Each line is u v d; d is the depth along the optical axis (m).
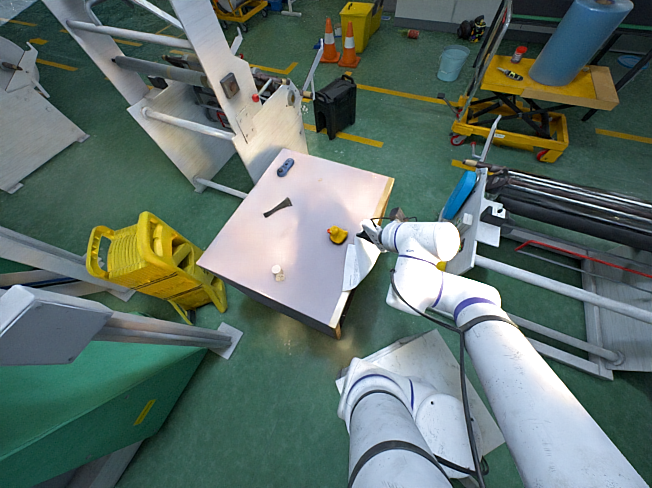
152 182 2.285
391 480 0.221
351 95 2.272
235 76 1.127
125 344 1.251
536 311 1.530
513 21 2.032
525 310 1.537
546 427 0.237
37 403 0.843
